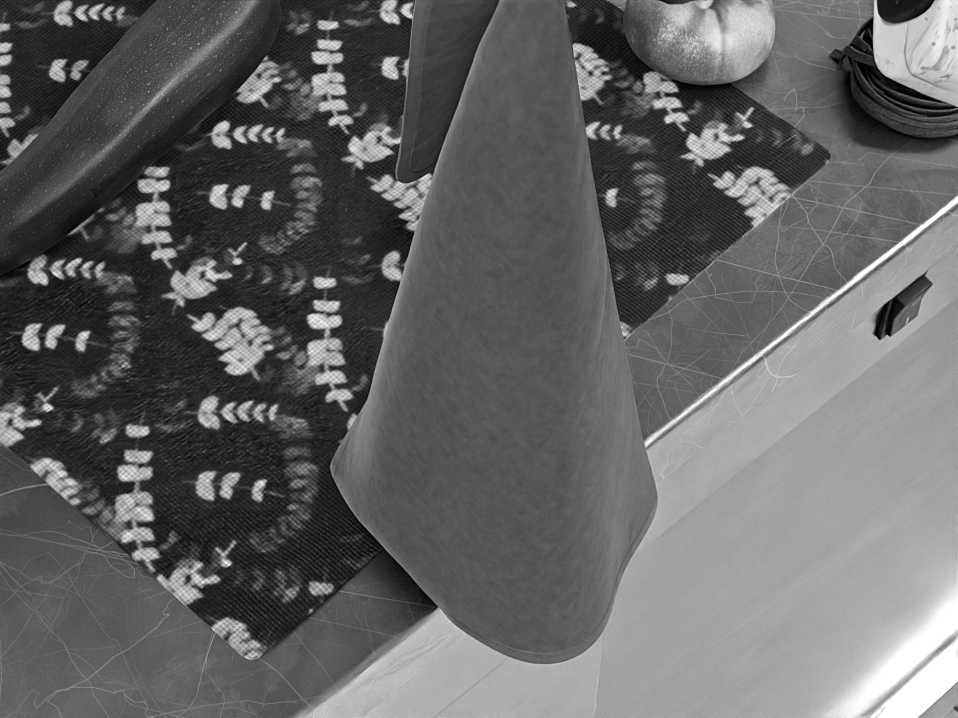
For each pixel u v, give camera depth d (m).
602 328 0.827
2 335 0.999
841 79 1.093
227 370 0.991
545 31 0.727
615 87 1.086
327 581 0.934
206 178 1.050
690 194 1.050
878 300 1.057
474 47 0.783
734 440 1.086
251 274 1.020
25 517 0.950
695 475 1.079
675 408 0.986
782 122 1.076
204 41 1.032
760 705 1.483
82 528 0.947
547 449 0.833
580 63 1.094
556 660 0.889
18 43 1.095
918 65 0.508
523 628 0.883
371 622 0.925
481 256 0.790
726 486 1.192
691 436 1.002
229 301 1.012
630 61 1.095
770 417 1.100
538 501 0.846
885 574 1.495
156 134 1.025
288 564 0.938
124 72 1.023
